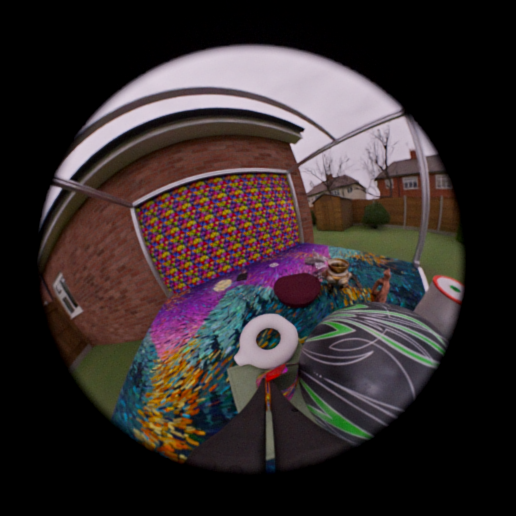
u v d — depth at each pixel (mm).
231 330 365
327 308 320
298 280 481
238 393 130
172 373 166
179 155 605
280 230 1124
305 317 328
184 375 170
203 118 380
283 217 1098
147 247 631
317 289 377
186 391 118
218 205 812
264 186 918
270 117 512
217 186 756
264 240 1076
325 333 106
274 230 1094
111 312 568
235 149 802
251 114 457
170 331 376
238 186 826
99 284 447
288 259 903
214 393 128
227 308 509
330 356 68
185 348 284
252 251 1054
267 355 199
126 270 675
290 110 157
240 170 757
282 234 1148
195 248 829
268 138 856
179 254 781
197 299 656
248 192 879
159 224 640
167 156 550
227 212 860
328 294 383
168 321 455
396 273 221
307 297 359
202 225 805
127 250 647
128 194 491
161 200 589
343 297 326
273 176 920
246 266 1029
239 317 430
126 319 715
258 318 339
